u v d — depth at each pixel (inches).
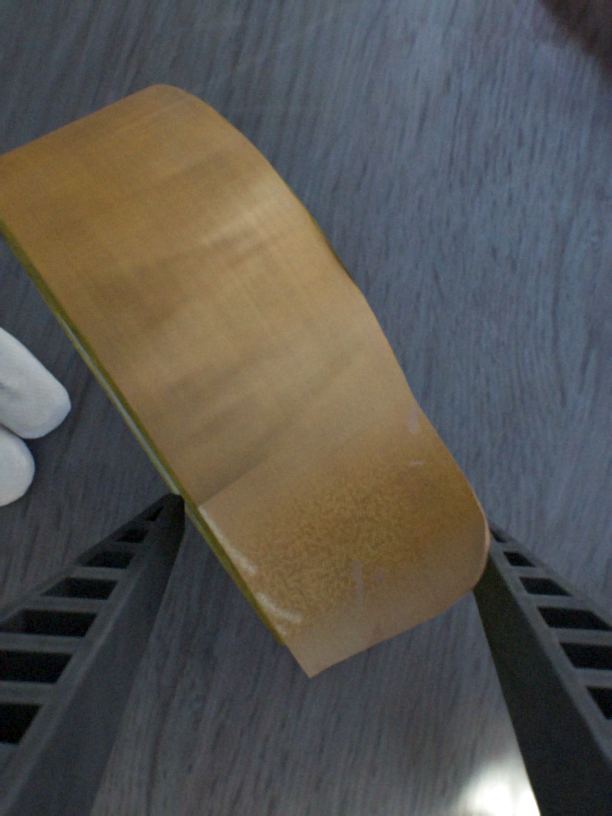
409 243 10.43
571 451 9.90
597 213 10.39
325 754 9.44
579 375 10.05
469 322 10.22
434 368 10.14
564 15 10.86
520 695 3.86
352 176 10.61
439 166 10.58
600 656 3.66
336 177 10.62
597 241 10.32
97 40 11.10
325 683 9.57
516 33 10.85
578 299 10.21
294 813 9.35
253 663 9.64
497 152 10.58
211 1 11.12
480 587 4.83
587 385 10.02
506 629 4.18
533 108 10.66
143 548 4.41
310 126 10.76
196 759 9.49
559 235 10.36
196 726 9.55
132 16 11.13
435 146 10.63
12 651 3.28
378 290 10.34
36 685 3.01
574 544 9.71
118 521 9.99
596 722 2.99
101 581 4.01
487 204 10.47
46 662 3.30
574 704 3.13
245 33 11.02
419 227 10.46
